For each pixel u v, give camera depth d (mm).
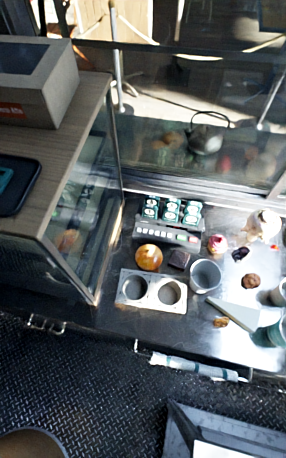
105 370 1478
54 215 500
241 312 716
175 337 718
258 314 712
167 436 1214
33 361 1513
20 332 1596
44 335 1583
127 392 1422
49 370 1487
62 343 1557
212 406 1379
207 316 744
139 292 782
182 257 809
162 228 856
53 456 1190
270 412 1358
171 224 838
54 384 1451
